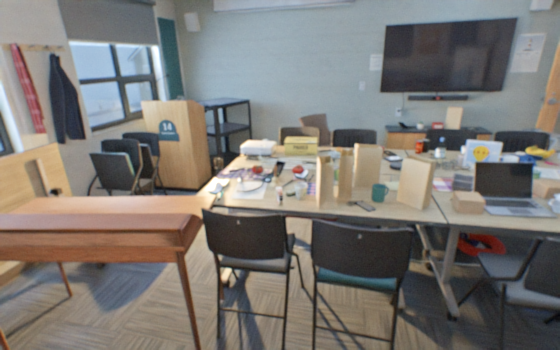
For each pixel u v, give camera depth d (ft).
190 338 6.005
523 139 9.318
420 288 7.080
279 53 14.060
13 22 7.575
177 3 14.353
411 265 7.865
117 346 5.890
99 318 6.560
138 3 11.927
